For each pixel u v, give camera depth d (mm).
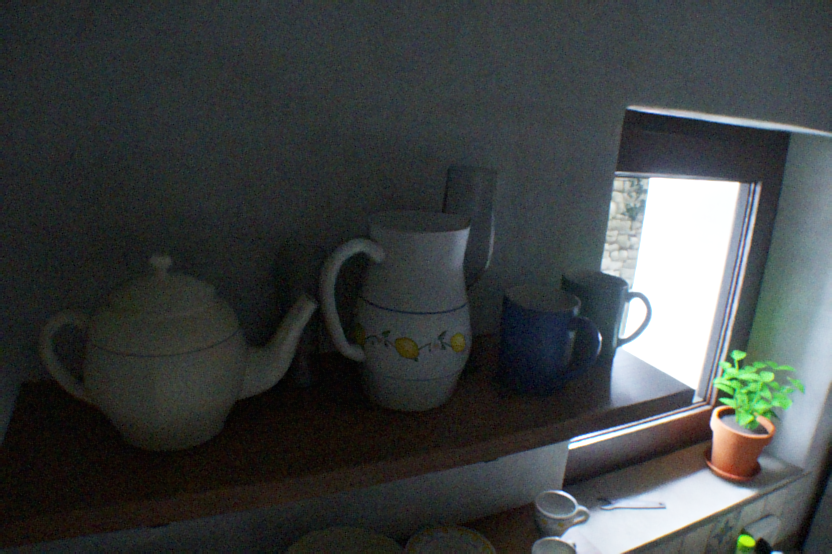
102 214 541
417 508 816
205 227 588
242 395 501
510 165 726
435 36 638
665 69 792
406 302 532
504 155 718
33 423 477
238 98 570
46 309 540
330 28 586
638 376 678
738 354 1366
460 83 668
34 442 451
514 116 710
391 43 619
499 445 537
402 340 533
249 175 594
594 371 684
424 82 649
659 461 1399
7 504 377
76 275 544
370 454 494
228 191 588
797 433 1380
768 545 1244
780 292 1382
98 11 491
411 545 765
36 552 596
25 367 544
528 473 896
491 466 856
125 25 504
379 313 540
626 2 737
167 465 448
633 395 630
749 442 1269
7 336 530
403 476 499
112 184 538
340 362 661
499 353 639
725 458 1324
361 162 641
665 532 1142
